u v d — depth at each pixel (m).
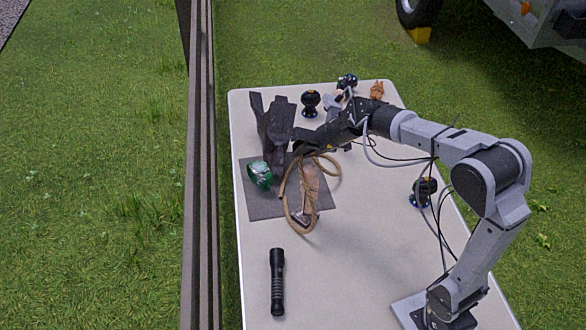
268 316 0.872
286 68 2.760
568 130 2.377
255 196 1.087
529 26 2.092
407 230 1.024
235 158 1.182
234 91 1.394
